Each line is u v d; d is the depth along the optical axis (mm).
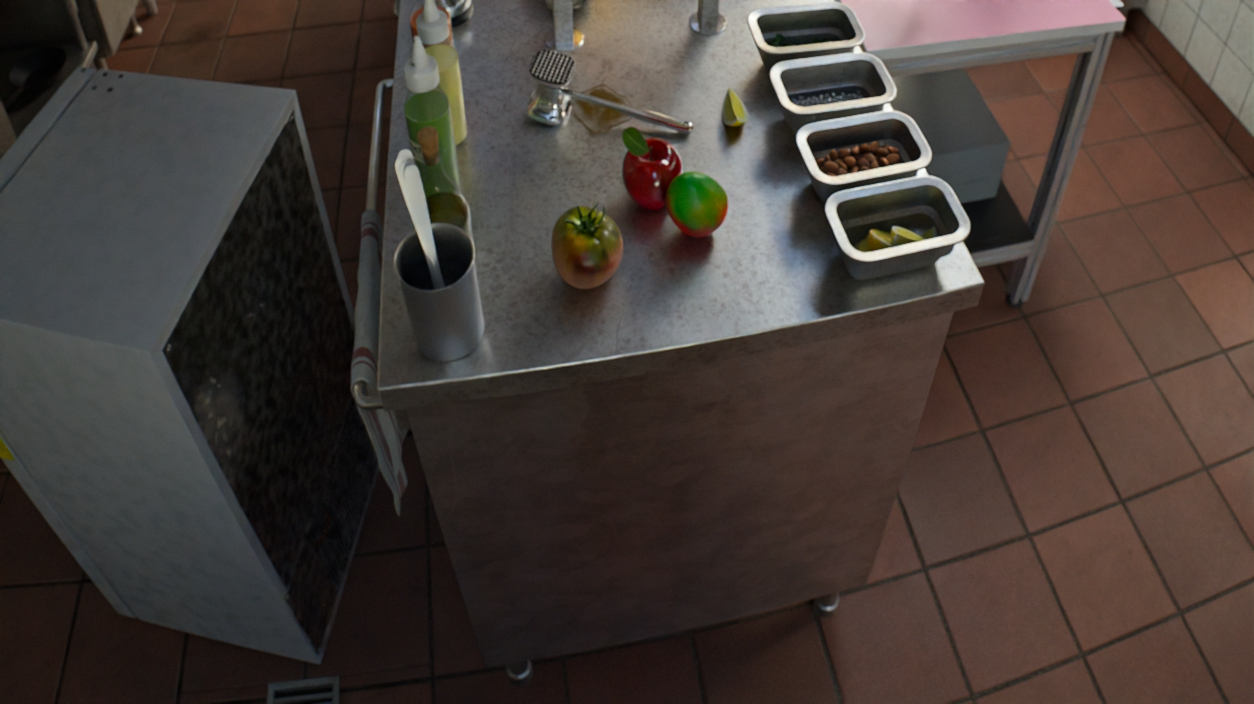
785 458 1235
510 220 1145
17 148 1230
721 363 1082
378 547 1675
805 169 1244
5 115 1896
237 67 2802
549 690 1496
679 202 1091
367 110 2685
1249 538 1732
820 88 1331
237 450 1203
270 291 1313
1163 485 1843
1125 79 2993
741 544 1344
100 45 2524
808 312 1058
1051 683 1523
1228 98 2725
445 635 1555
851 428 1236
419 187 950
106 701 1369
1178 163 2669
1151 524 1769
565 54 1292
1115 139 2751
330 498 1535
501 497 1130
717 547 1331
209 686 1422
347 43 2931
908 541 1754
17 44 2444
